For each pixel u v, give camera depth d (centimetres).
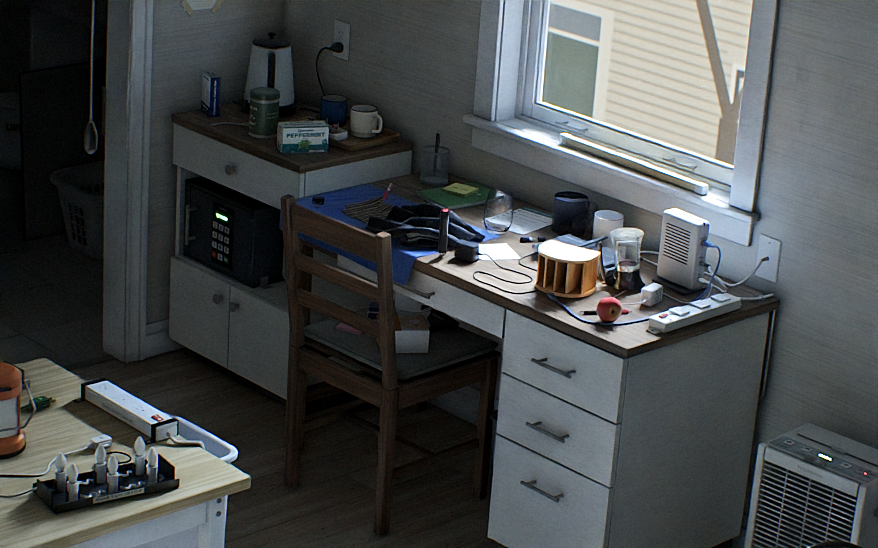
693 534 538.7
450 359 554.4
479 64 596.3
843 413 527.1
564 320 507.3
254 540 549.2
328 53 646.4
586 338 501.9
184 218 645.8
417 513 571.1
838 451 506.2
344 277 539.7
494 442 565.7
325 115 628.5
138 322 652.9
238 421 619.5
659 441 515.3
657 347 500.9
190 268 643.6
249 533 552.8
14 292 705.5
